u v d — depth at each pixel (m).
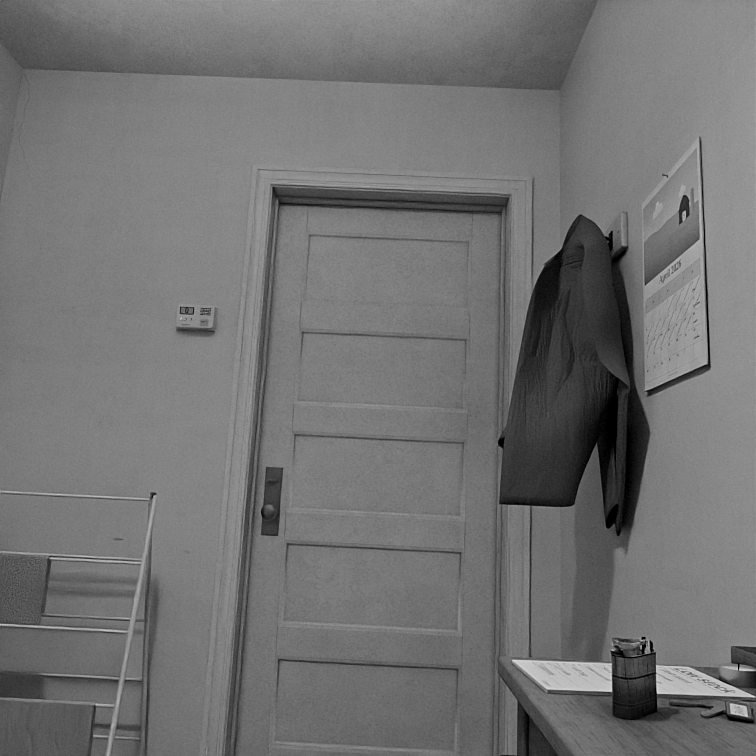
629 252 1.614
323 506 2.243
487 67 2.295
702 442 1.199
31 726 1.651
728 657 1.076
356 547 2.214
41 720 1.653
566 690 0.642
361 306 2.361
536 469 1.498
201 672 2.041
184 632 2.063
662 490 1.360
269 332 2.345
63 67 2.410
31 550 2.112
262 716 2.112
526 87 2.391
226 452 2.150
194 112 2.392
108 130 2.382
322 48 2.242
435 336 2.341
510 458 1.497
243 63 2.339
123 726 2.014
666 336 1.356
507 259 2.310
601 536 1.719
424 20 2.091
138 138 2.375
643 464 1.465
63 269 2.286
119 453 2.167
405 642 2.151
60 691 2.034
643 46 1.585
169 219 2.317
